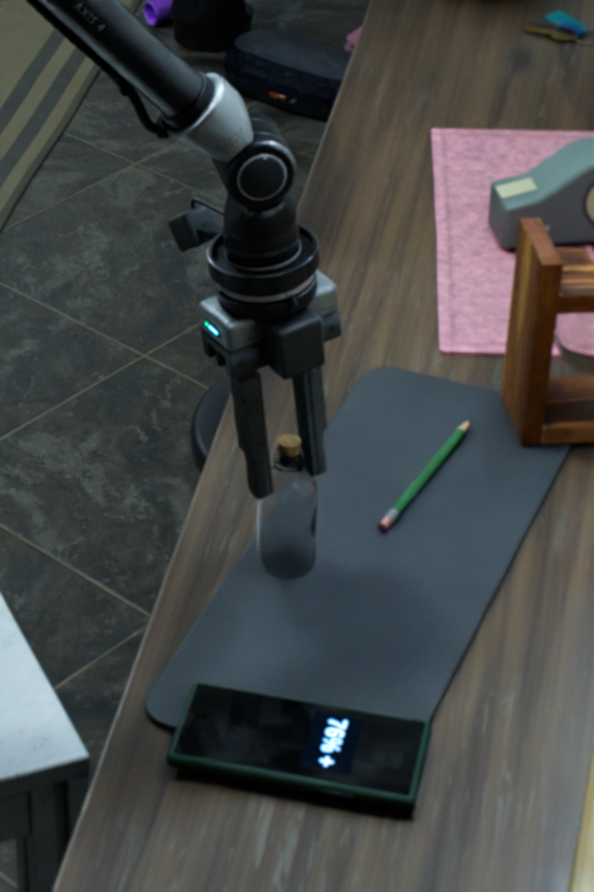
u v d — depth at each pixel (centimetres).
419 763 135.7
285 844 132.5
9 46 411.1
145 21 419.1
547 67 220.4
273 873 130.5
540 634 147.7
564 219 187.9
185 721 139.6
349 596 151.1
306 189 201.2
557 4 233.1
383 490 161.2
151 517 287.5
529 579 152.6
